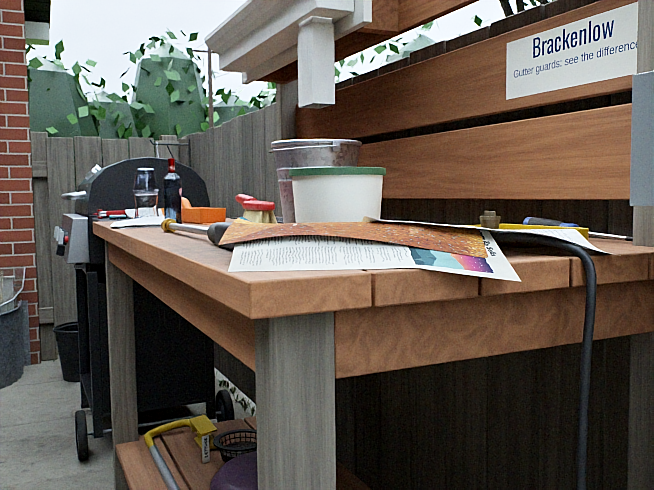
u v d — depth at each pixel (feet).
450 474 4.742
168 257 2.910
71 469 7.164
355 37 5.126
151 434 6.257
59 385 10.344
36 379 10.699
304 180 3.279
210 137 10.384
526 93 3.659
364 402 5.931
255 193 8.477
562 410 3.707
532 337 2.460
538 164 3.600
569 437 3.667
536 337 2.469
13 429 8.417
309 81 4.528
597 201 3.415
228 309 2.453
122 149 12.054
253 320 2.183
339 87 6.114
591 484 3.536
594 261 2.438
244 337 2.284
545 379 3.819
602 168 3.203
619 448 3.356
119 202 7.410
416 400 5.121
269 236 2.288
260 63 6.060
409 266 2.112
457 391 4.619
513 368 4.070
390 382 5.482
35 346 11.630
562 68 3.408
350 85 5.909
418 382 5.083
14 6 11.147
